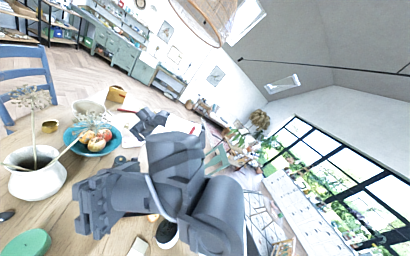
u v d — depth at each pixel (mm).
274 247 1538
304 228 2307
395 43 1435
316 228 2153
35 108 988
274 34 2623
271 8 2184
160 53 3302
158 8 2647
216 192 115
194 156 105
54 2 1511
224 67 3899
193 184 117
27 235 204
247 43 3083
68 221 307
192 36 3173
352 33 1805
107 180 122
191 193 112
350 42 1949
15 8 1161
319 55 2642
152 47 3165
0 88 881
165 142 108
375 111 2247
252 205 2201
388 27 1369
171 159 102
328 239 1938
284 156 18868
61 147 435
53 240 262
